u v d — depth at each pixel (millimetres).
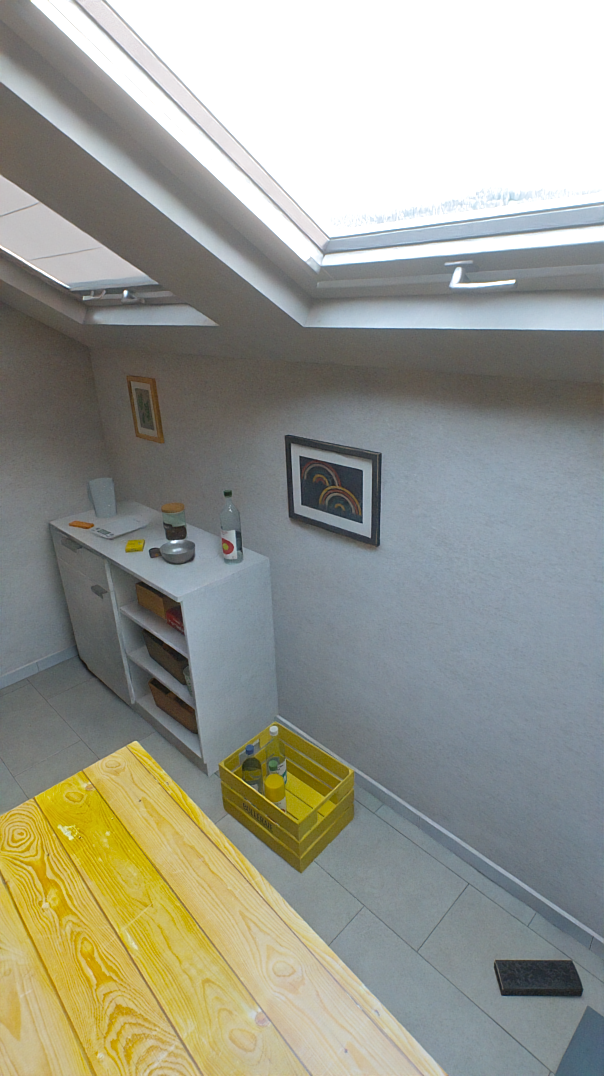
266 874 1926
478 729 1728
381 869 1928
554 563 1387
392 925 1756
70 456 2848
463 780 1841
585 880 1615
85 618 2732
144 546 2375
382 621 1883
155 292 1911
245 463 2153
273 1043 834
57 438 2778
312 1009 872
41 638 3003
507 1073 1417
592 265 974
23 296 2227
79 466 2895
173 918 1008
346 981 906
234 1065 812
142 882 1072
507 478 1406
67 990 908
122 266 1736
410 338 1310
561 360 1153
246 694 2353
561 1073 1408
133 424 2683
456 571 1605
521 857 1764
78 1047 838
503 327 1109
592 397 1210
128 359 2532
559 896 1702
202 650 2109
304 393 1816
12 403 2593
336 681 2166
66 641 3111
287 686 2425
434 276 1183
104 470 2996
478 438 1429
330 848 2007
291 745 2238
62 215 1322
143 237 1282
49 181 1175
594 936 1644
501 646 1574
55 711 2737
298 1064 811
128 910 1024
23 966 944
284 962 935
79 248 1719
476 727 1731
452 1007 1550
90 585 2540
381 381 1588
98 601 2530
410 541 1691
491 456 1419
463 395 1422
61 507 2886
